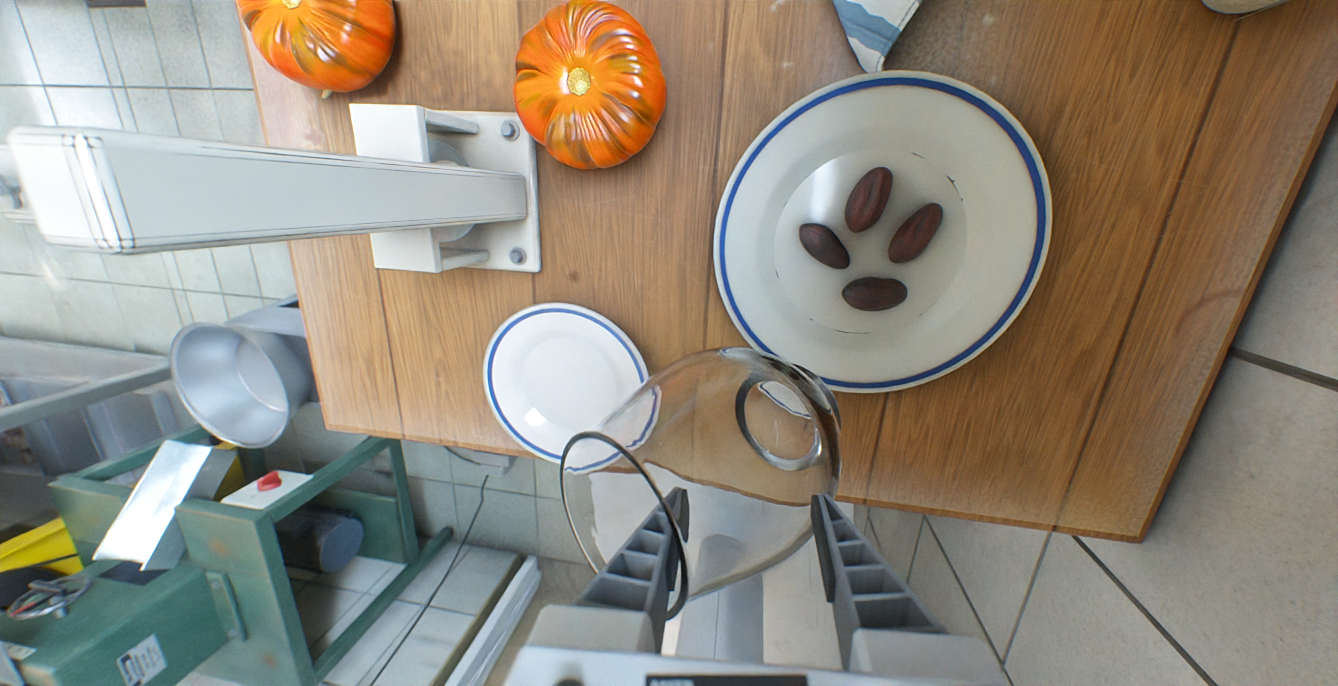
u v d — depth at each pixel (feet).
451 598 4.573
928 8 0.845
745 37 0.907
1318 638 0.781
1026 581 1.545
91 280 5.065
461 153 1.047
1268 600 0.857
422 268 0.930
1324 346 0.812
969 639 0.296
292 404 3.653
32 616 2.617
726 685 0.241
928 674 0.278
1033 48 0.836
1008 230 0.895
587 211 1.064
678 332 1.115
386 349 1.275
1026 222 0.880
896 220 0.948
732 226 0.974
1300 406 0.838
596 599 0.374
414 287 1.201
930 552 2.287
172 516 3.131
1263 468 0.886
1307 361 0.835
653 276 1.084
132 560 3.209
